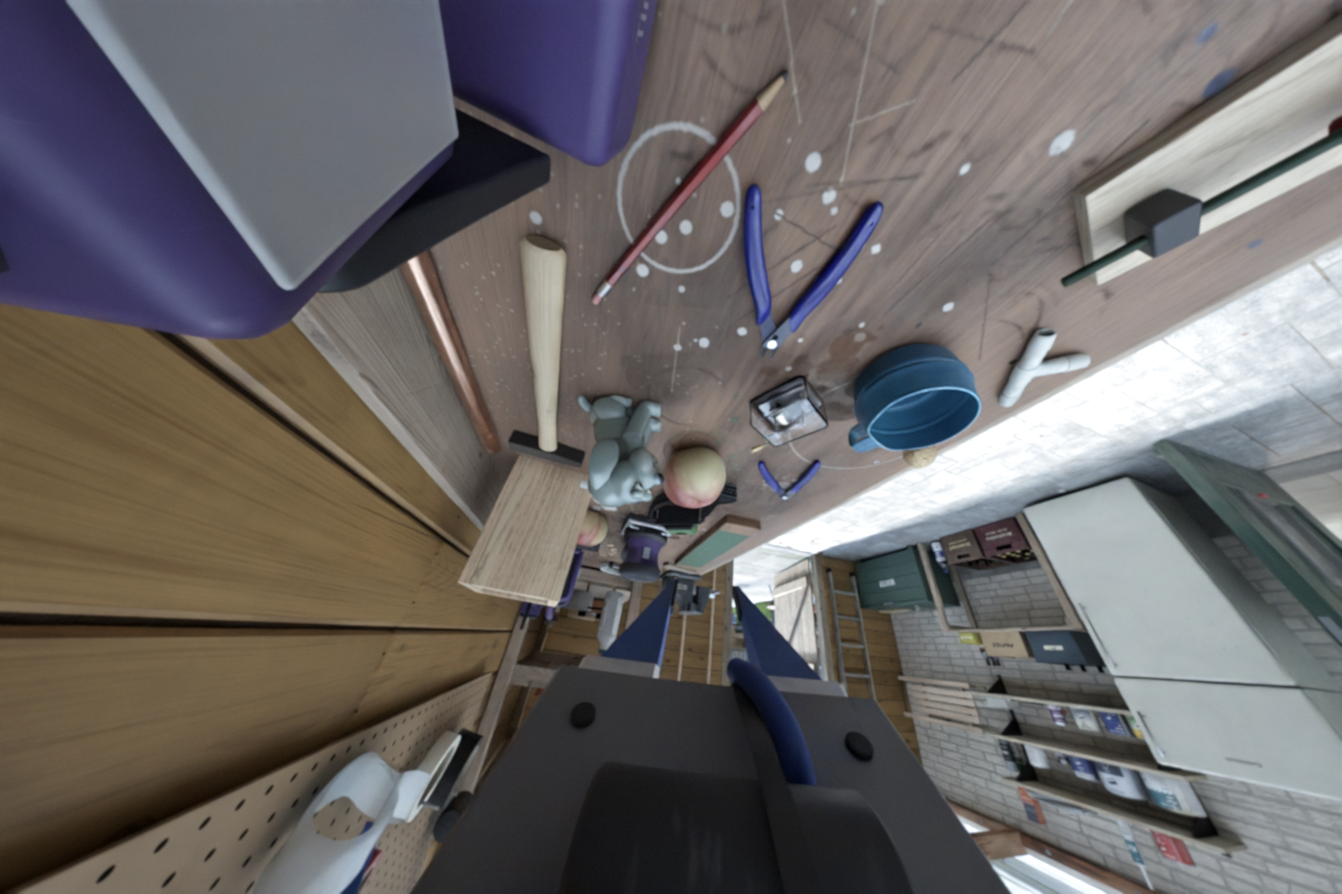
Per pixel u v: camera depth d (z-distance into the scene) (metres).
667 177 0.170
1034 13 0.109
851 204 0.170
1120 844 1.607
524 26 0.093
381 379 0.236
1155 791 1.455
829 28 0.119
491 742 1.164
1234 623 1.216
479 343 0.290
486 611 0.722
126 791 0.150
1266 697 1.108
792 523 0.581
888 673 3.047
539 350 0.264
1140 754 1.637
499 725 1.265
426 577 0.418
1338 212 0.140
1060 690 2.019
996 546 2.316
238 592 0.186
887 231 0.179
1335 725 1.004
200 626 0.175
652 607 0.146
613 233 0.198
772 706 0.067
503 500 0.429
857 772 0.060
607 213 0.188
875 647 3.156
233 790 0.189
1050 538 1.887
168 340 0.136
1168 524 1.468
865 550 3.272
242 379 0.165
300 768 0.240
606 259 0.213
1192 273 0.172
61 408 0.107
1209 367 1.072
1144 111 0.124
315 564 0.238
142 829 0.147
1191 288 0.178
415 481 0.344
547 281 0.211
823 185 0.164
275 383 0.180
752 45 0.126
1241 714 1.146
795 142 0.151
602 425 0.317
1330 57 0.100
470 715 0.711
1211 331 0.965
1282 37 0.103
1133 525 1.566
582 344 0.279
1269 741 1.078
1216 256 0.163
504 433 0.425
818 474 0.423
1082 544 1.739
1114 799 1.674
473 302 0.252
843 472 0.412
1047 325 0.212
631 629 0.125
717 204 0.178
